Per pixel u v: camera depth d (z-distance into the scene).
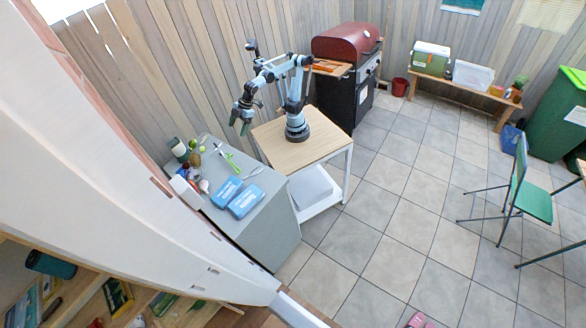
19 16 0.115
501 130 1.842
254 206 0.880
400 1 1.936
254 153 2.034
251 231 0.893
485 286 0.994
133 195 0.320
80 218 0.228
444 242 1.287
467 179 1.571
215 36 1.188
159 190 0.364
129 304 0.680
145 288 0.740
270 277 1.103
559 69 1.164
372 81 2.013
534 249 1.010
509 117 1.868
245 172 1.020
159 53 0.968
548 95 1.276
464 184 1.548
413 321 0.992
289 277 1.388
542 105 1.358
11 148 0.137
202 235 0.514
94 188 0.236
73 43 0.616
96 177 0.255
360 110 2.031
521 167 0.790
